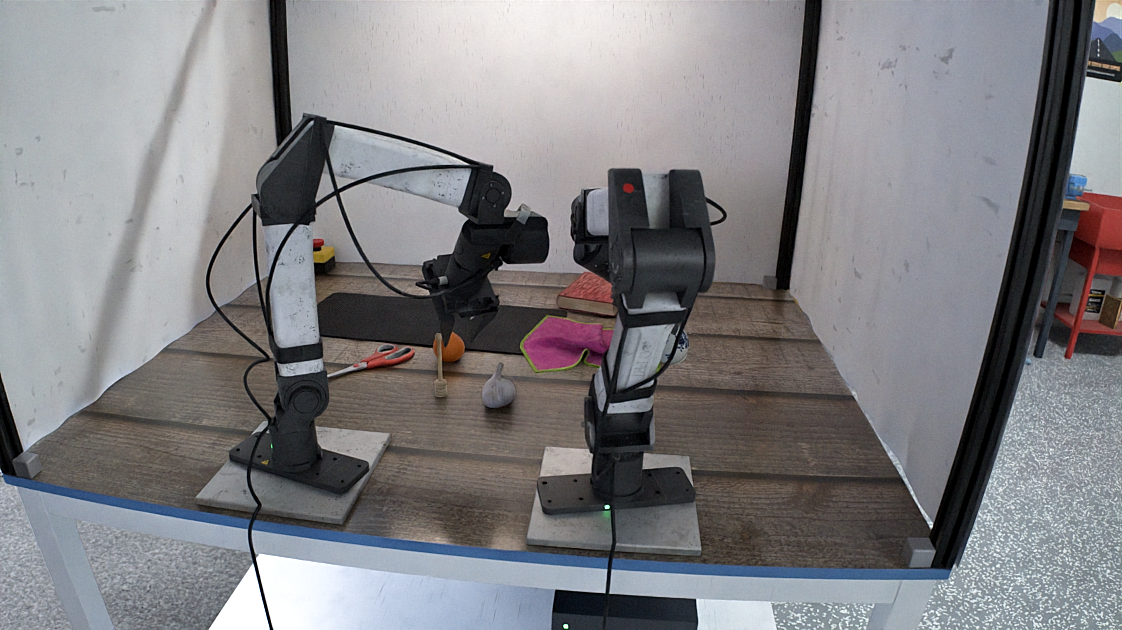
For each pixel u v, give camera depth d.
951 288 0.859
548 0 1.562
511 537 0.834
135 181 1.169
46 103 0.922
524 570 0.834
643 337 0.729
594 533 0.828
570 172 1.706
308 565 1.663
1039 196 0.610
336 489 0.877
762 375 1.269
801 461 1.002
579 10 1.566
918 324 0.963
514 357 1.315
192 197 1.357
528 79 1.630
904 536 0.834
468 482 0.938
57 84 0.945
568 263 1.790
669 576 0.818
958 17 0.833
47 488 0.865
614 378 0.702
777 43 1.551
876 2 1.144
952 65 0.858
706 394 1.195
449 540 0.824
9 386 0.895
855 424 1.104
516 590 1.623
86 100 1.016
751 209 1.696
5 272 0.879
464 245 0.920
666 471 0.937
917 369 0.959
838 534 0.843
